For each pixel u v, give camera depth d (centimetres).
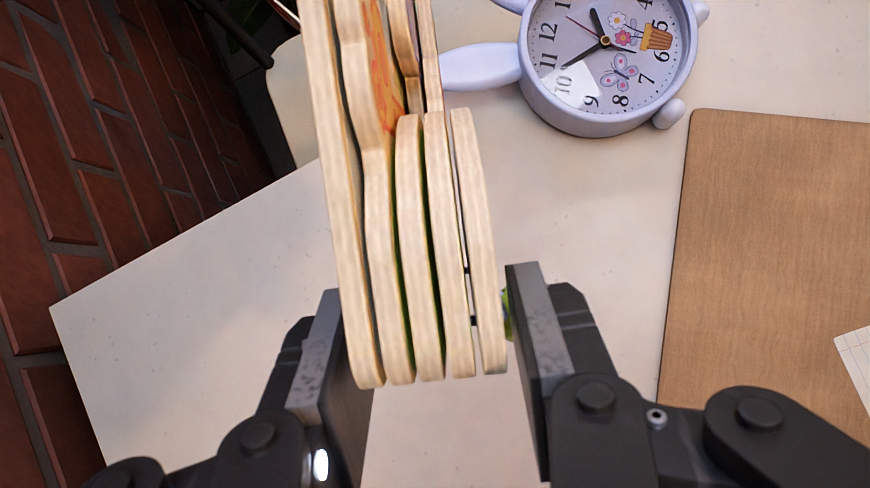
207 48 121.5
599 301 37.9
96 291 44.2
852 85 36.5
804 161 36.2
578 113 34.7
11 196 51.3
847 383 34.5
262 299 41.8
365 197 9.2
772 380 35.3
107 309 43.9
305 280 41.4
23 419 42.4
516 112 40.0
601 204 38.4
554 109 35.6
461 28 71.1
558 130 39.4
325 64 8.6
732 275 36.2
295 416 8.3
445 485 38.4
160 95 89.9
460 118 10.6
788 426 6.7
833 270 35.3
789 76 37.2
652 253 37.6
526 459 37.7
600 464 6.7
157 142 81.4
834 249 35.4
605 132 37.0
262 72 125.5
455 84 37.1
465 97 40.7
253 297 42.0
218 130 105.3
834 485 6.0
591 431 7.2
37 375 45.2
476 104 40.5
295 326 11.3
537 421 8.7
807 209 35.9
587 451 6.9
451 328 8.9
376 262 8.8
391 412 39.5
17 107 57.7
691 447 7.3
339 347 9.8
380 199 9.2
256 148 120.2
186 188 82.9
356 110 8.8
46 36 68.9
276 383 9.8
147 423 42.5
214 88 114.1
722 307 36.2
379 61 10.3
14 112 56.9
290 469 7.4
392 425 39.4
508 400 38.2
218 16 63.9
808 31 37.2
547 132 39.5
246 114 125.6
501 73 36.7
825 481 6.0
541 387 8.4
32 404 43.8
